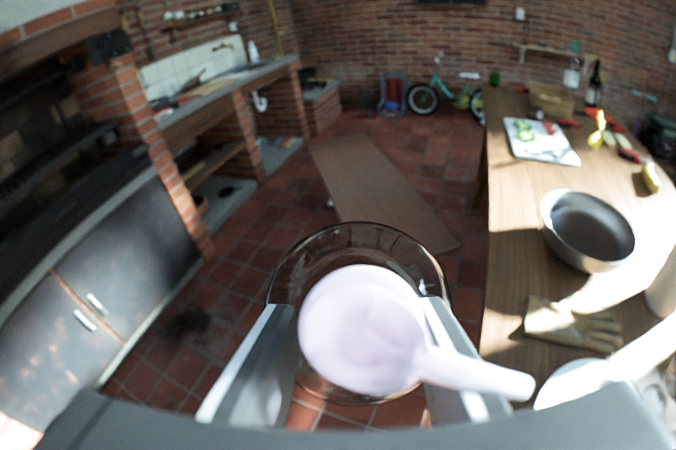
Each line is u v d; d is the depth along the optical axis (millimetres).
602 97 2288
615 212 543
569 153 893
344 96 3781
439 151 2523
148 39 1755
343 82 3650
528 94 1450
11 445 806
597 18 1802
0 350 695
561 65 2349
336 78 3649
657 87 1794
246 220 2158
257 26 2782
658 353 329
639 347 360
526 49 2444
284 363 79
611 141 914
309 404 1108
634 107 2108
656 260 484
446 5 2513
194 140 2421
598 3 1692
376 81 3465
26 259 831
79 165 1465
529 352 441
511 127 1098
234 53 2586
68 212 999
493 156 956
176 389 1205
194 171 1955
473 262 1538
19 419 710
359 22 3044
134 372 1283
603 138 949
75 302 1065
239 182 2477
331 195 1439
